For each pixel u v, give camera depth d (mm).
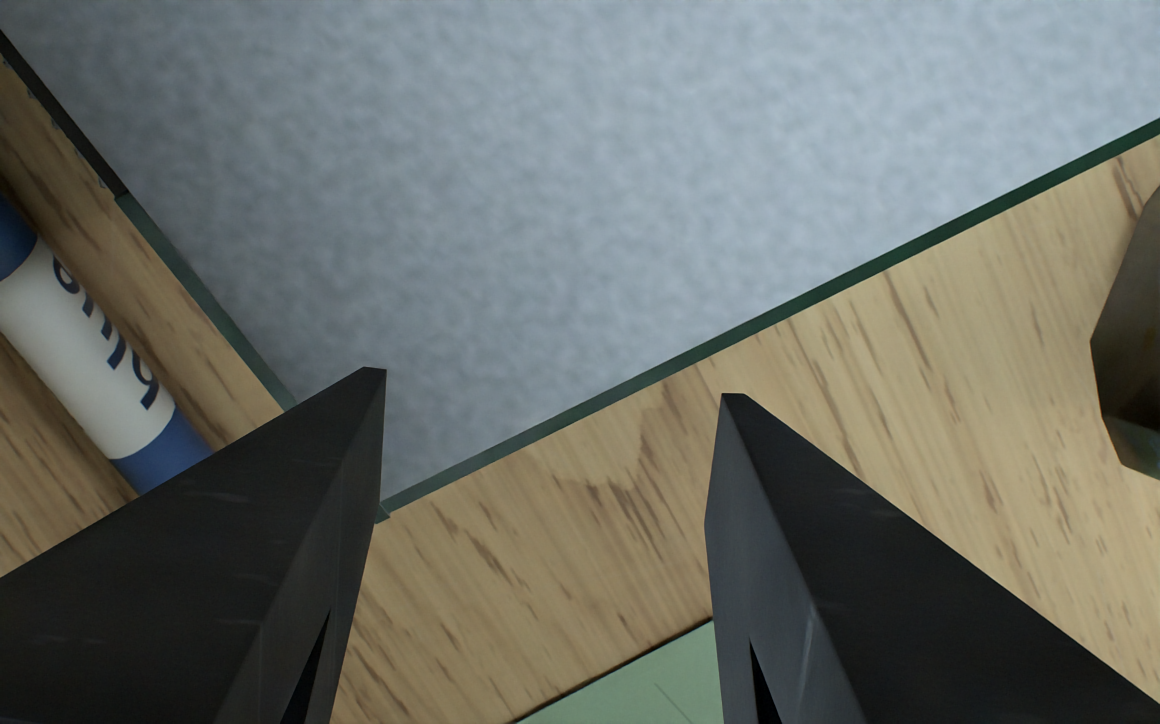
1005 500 509
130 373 475
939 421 499
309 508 161
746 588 173
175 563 152
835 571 158
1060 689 145
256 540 156
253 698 146
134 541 154
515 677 530
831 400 496
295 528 158
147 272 477
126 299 480
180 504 159
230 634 144
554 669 529
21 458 499
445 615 521
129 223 471
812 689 153
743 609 174
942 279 482
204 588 149
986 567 518
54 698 136
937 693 144
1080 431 501
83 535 154
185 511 158
